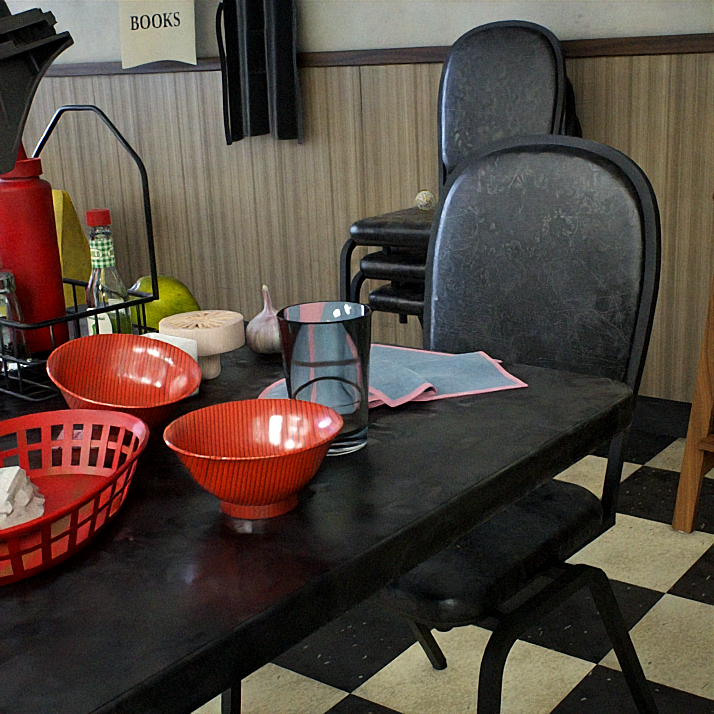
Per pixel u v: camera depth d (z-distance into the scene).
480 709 1.230
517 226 1.566
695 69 2.699
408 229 2.573
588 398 0.947
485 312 1.605
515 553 1.301
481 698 1.228
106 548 0.698
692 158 2.757
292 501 0.744
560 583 1.323
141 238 4.066
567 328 1.520
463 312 1.629
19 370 1.010
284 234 3.638
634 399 1.487
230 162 3.705
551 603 1.295
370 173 3.366
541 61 2.763
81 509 0.755
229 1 3.465
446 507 0.742
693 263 2.821
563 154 1.519
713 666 1.882
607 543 2.359
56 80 4.137
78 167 4.183
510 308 1.577
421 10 3.125
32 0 4.114
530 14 2.928
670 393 2.947
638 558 2.284
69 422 0.830
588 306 1.499
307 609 0.638
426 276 1.689
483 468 0.801
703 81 2.694
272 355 1.129
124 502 0.760
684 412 2.935
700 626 2.011
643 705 1.566
